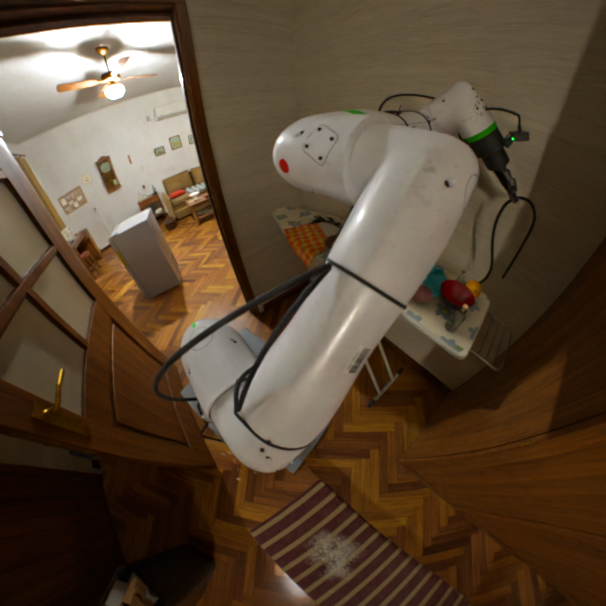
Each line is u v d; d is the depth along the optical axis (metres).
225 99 0.634
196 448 0.881
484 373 0.787
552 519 0.184
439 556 0.504
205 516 0.722
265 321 1.690
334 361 0.185
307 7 0.366
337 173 0.196
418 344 1.220
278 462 0.225
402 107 0.536
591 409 0.132
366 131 0.165
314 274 0.170
